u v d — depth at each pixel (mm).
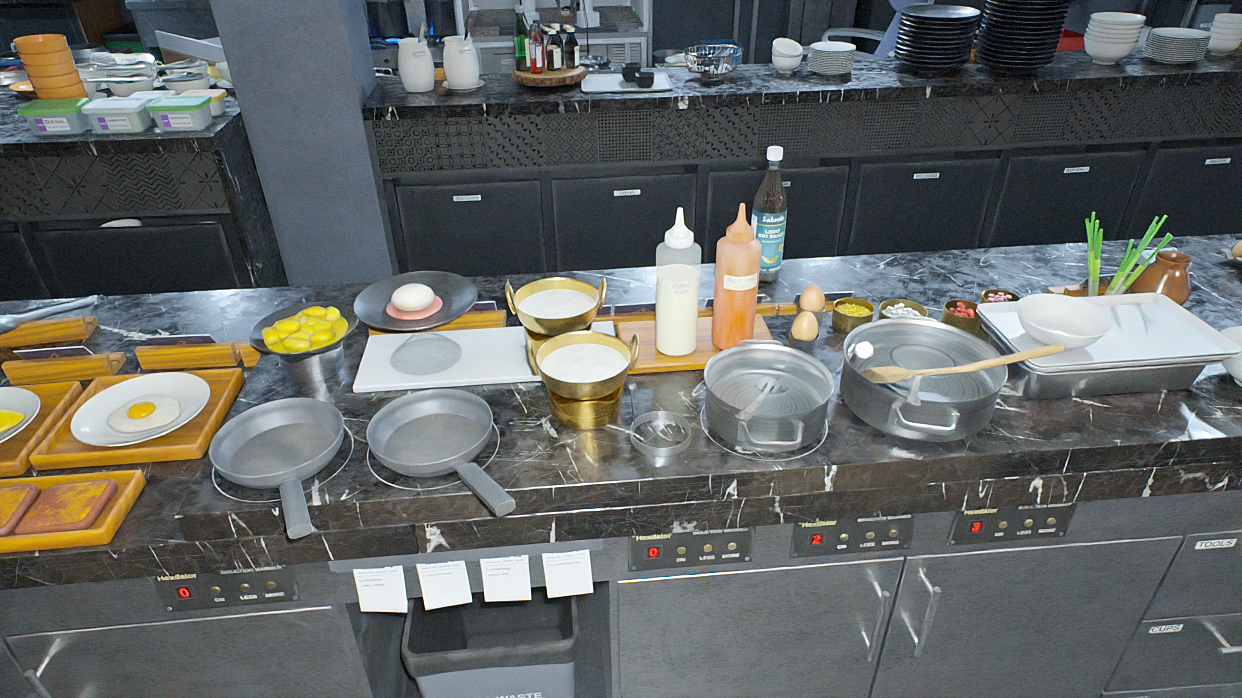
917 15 2877
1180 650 1498
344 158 2794
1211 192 3239
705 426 1187
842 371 1227
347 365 1342
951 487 1154
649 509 1120
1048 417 1196
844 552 1255
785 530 1220
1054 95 2945
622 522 1128
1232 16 3137
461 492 1072
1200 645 1494
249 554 1091
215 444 1114
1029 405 1222
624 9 5527
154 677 1260
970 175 3091
